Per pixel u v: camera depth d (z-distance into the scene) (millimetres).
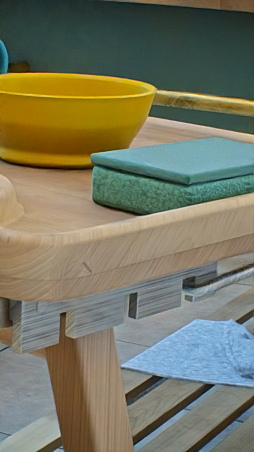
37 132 816
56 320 636
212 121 1284
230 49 1260
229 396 1959
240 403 1931
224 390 1984
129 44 1312
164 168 688
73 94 920
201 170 688
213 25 1264
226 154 742
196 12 1270
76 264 589
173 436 1792
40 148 824
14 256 584
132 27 1306
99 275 603
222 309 2413
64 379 681
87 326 655
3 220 672
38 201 730
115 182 712
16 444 1736
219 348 2145
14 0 1366
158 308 699
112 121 819
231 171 701
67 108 804
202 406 1912
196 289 709
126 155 722
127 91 901
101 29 1323
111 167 714
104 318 664
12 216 682
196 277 720
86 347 670
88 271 596
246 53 1253
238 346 2117
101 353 680
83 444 689
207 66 1275
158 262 636
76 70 1347
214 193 694
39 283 586
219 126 1282
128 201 707
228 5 1185
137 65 1312
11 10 1370
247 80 1258
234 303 2456
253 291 2545
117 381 691
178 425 1833
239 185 709
